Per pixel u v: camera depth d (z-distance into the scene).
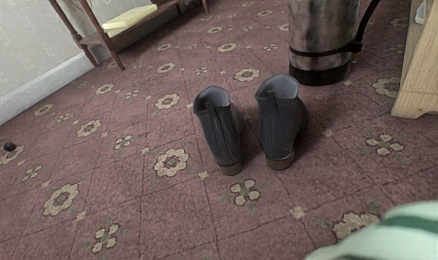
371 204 0.391
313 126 0.560
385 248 0.122
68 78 1.263
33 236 0.522
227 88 0.793
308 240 0.374
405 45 0.720
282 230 0.396
